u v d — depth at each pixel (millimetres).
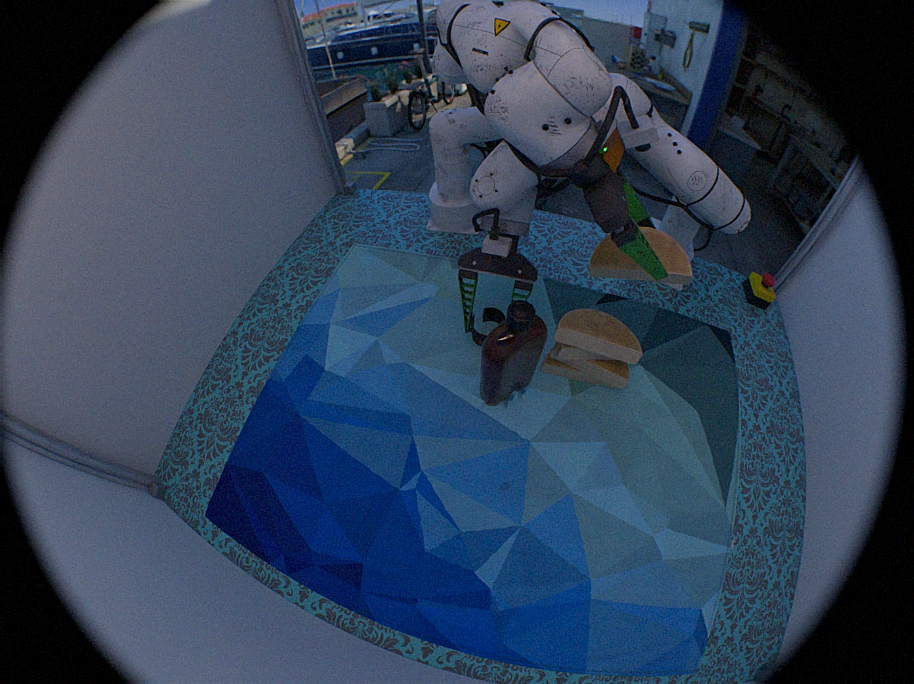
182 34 234
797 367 474
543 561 393
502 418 506
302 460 492
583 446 472
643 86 1657
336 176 818
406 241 730
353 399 541
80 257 265
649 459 448
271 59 445
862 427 242
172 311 483
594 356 473
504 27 197
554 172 264
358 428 515
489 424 504
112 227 308
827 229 357
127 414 410
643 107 293
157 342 462
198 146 407
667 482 425
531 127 231
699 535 371
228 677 145
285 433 517
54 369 251
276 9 363
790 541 315
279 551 416
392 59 9911
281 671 195
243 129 486
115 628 103
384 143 2850
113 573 166
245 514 446
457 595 379
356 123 4439
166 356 489
